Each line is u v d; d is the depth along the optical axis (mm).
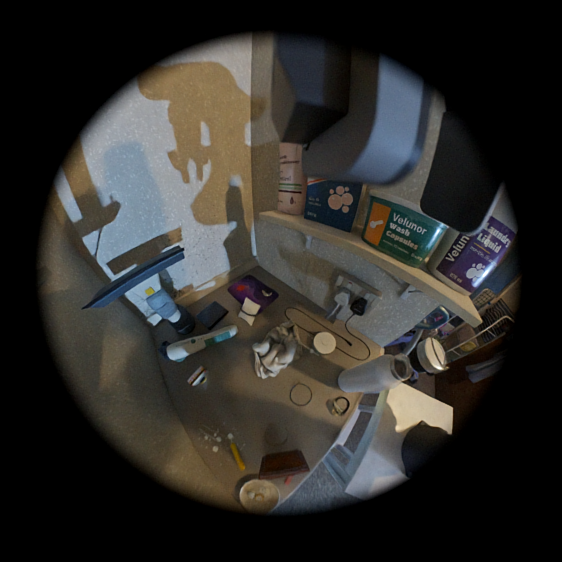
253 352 353
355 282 312
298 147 172
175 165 218
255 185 434
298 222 226
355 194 158
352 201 168
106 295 118
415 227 100
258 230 566
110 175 100
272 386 273
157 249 299
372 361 181
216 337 334
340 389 253
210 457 94
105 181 97
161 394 176
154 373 212
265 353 313
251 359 335
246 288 571
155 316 353
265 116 227
